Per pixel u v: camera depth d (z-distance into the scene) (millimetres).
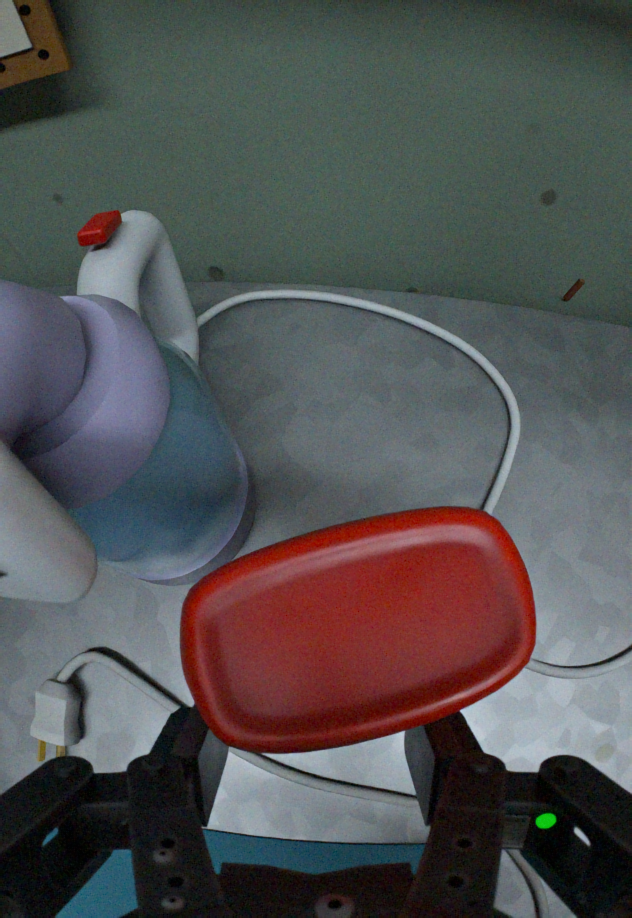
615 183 213
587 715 231
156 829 64
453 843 61
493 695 240
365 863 210
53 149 230
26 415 106
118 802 82
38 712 225
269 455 289
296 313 320
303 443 291
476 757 90
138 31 163
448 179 241
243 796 228
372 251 308
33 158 235
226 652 100
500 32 150
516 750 228
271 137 227
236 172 253
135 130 222
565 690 237
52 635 259
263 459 288
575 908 61
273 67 185
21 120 206
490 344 307
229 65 184
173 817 68
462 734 111
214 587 103
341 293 324
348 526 108
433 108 198
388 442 289
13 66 153
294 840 218
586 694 235
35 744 237
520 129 198
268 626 101
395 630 100
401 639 99
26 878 58
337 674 98
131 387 138
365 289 324
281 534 274
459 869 54
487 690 94
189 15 157
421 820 219
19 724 241
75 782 80
